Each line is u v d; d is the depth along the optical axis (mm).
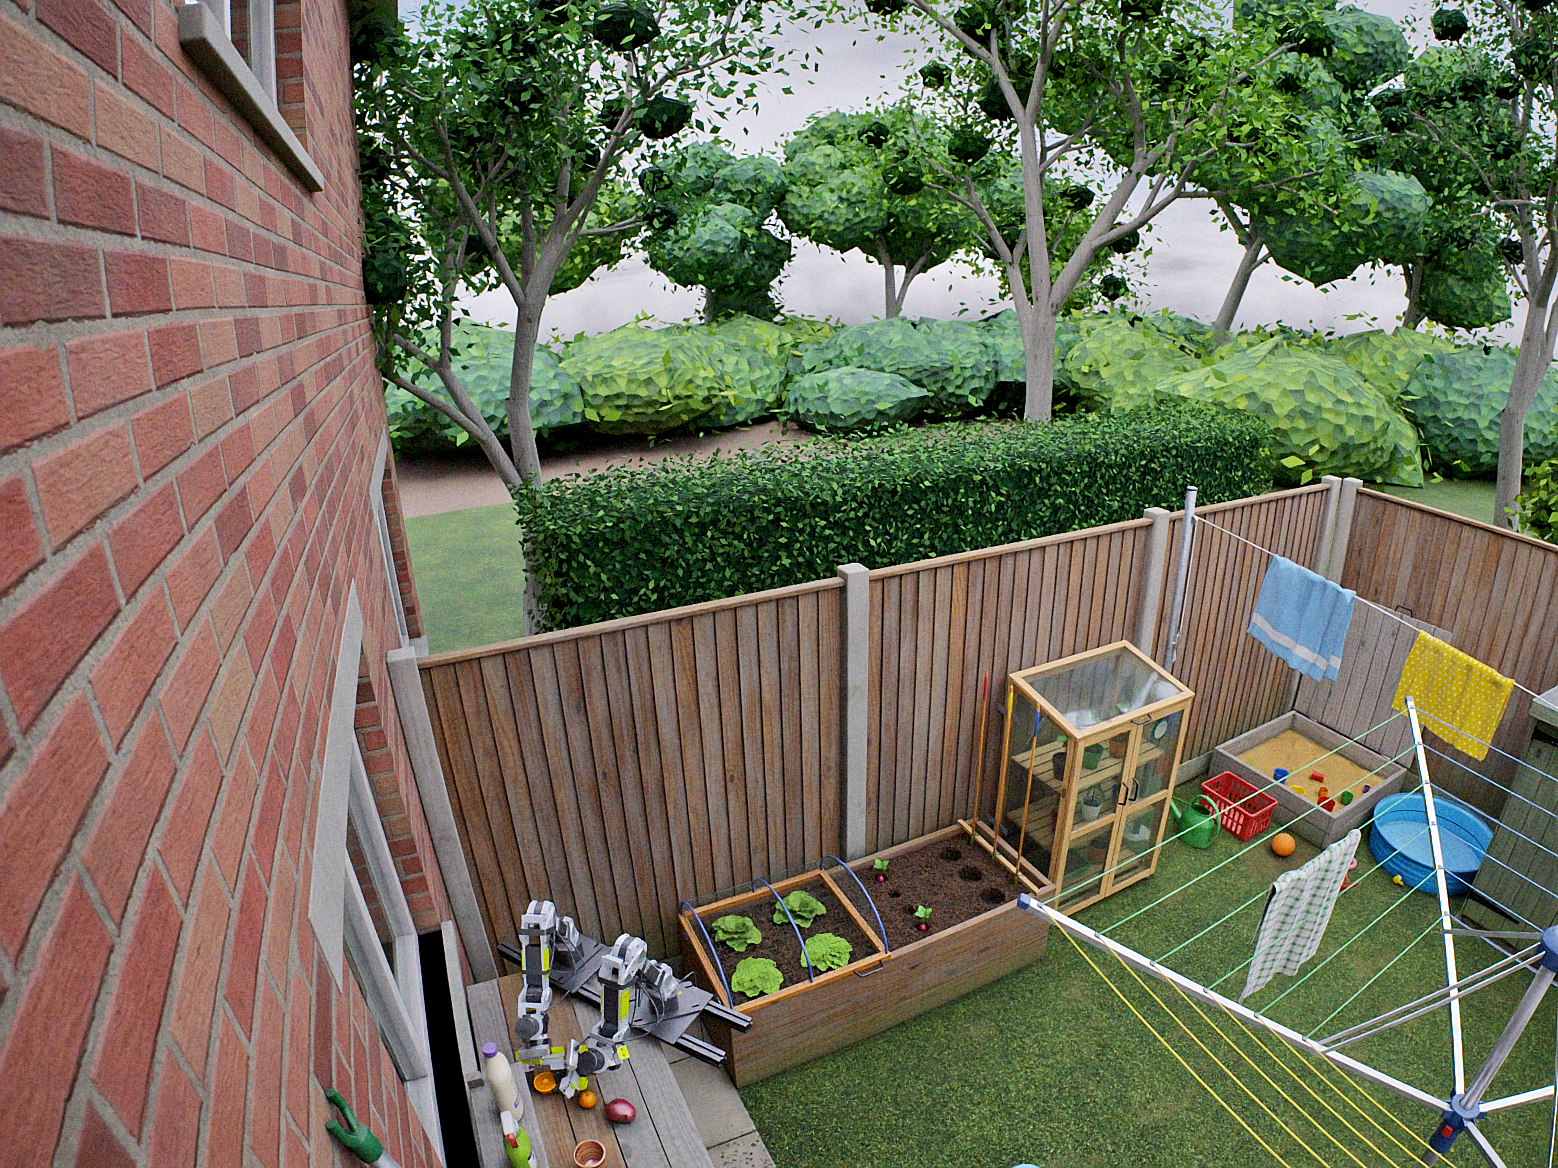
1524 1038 2722
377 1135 900
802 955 3215
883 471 3889
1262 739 5061
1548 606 3593
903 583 3446
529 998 2219
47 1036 303
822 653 3382
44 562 421
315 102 2234
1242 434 4693
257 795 827
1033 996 3447
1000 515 4100
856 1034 3246
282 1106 613
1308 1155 2495
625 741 3122
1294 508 4578
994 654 3809
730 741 3328
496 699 2843
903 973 3234
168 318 733
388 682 2560
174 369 746
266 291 1312
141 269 650
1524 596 3715
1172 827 4509
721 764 3352
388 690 2511
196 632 724
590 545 3245
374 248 4903
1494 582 3874
